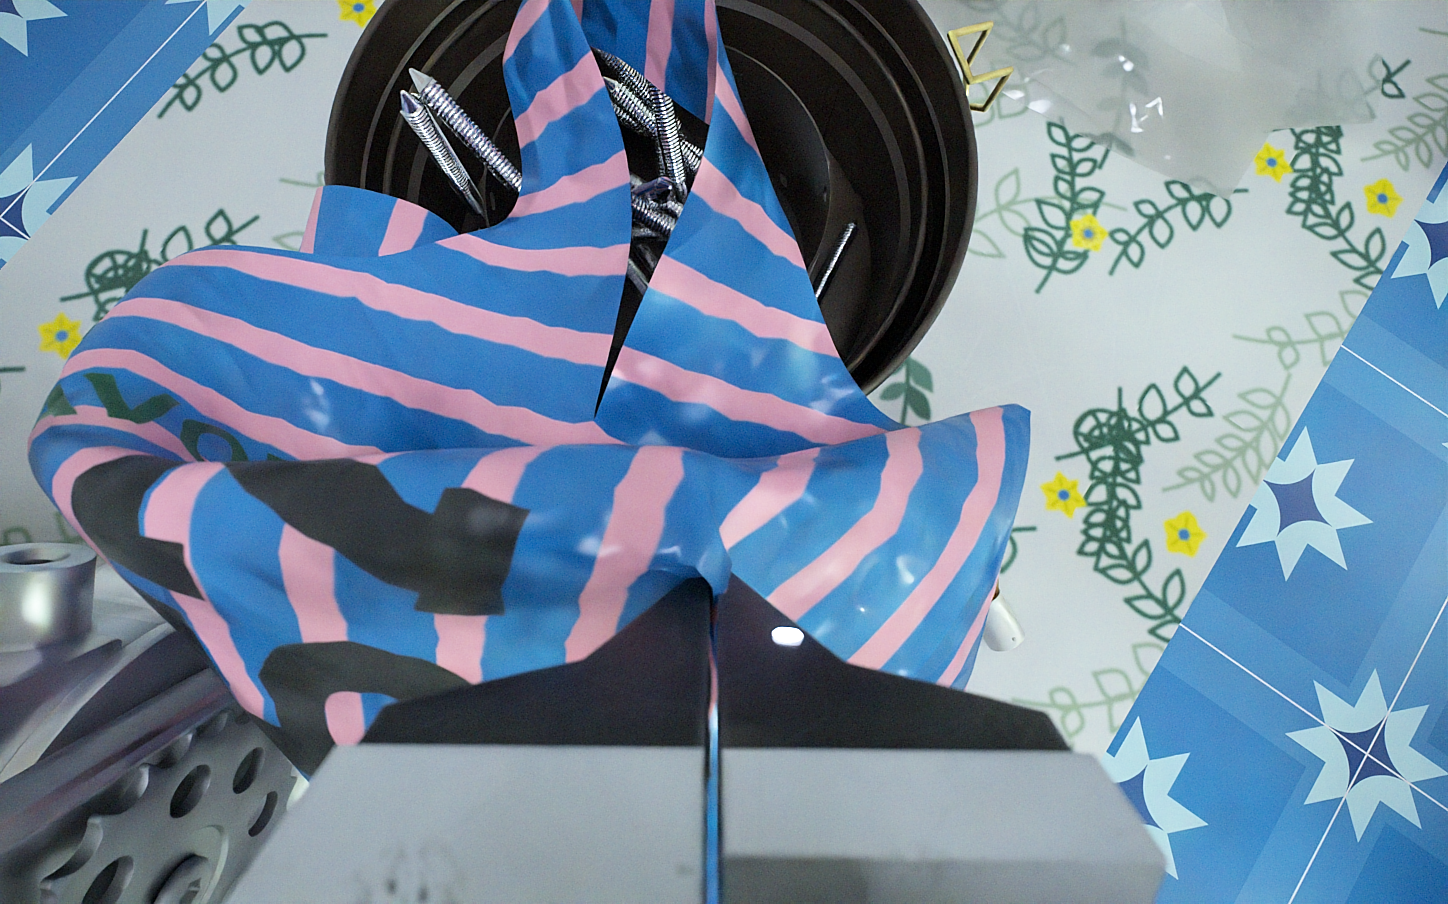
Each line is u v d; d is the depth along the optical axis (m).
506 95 0.259
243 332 0.176
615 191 0.178
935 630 0.149
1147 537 0.269
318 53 0.282
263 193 0.273
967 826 0.054
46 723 0.142
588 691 0.073
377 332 0.183
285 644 0.123
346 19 0.285
